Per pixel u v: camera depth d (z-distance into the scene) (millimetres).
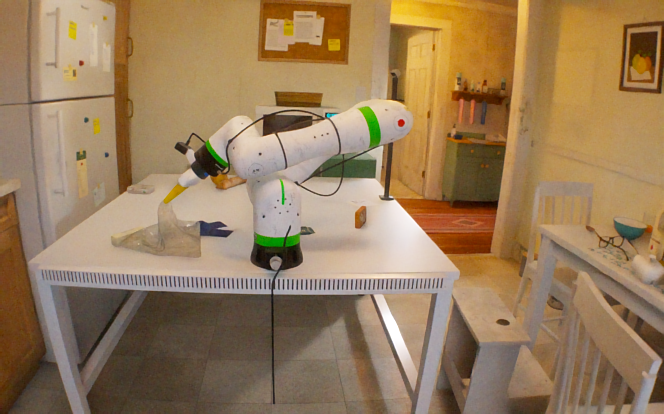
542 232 1654
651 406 960
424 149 5066
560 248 1583
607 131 2226
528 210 3131
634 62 1941
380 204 1910
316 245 1379
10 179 1356
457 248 3485
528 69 2882
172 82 2677
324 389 1739
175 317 2221
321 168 2448
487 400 1373
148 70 2634
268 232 1157
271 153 1104
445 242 3618
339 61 2737
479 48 4589
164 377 1723
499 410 1389
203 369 1810
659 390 1615
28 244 1482
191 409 1550
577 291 884
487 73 4683
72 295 1627
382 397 1699
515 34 4576
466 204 4932
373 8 2676
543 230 1648
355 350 2037
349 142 1163
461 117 4715
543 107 2901
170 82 2676
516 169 3098
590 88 2357
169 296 2444
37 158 1394
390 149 1943
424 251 1368
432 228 3963
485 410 1387
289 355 1970
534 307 1717
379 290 1179
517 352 1314
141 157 2796
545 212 2900
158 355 1873
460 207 4784
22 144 1371
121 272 1095
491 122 4860
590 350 2003
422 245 1421
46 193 1436
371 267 1227
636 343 597
